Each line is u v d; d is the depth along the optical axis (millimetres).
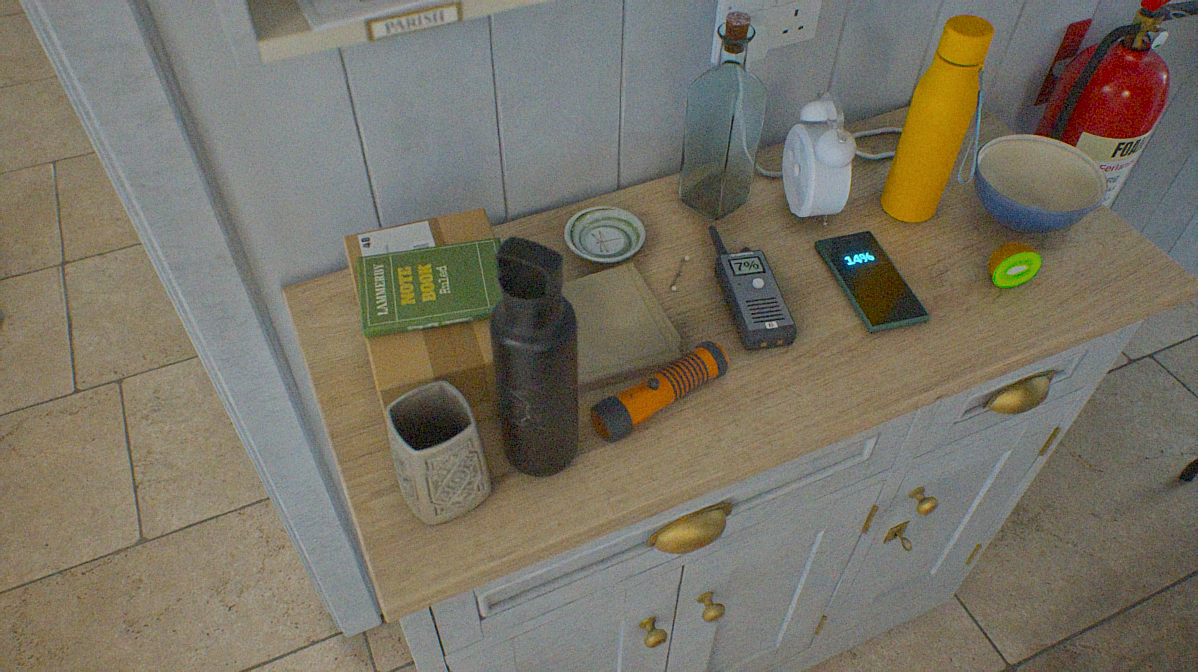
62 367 2108
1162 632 1711
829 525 1188
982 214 1136
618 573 1015
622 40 1029
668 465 889
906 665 1664
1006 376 1085
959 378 964
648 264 1073
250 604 1732
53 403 2041
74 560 1790
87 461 1940
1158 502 1895
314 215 1016
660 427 919
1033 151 1137
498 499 862
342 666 1655
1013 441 1258
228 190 949
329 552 1464
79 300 2248
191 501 1878
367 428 915
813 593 1360
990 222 1127
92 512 1860
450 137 1020
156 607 1727
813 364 975
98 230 2415
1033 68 1379
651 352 973
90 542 1815
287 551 1805
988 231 1116
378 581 807
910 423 1064
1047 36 1339
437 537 835
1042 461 1372
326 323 1008
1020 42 1323
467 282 908
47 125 2714
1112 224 1126
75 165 2592
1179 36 1482
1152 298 1043
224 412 2027
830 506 1142
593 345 978
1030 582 1774
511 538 835
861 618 1569
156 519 1850
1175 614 1735
